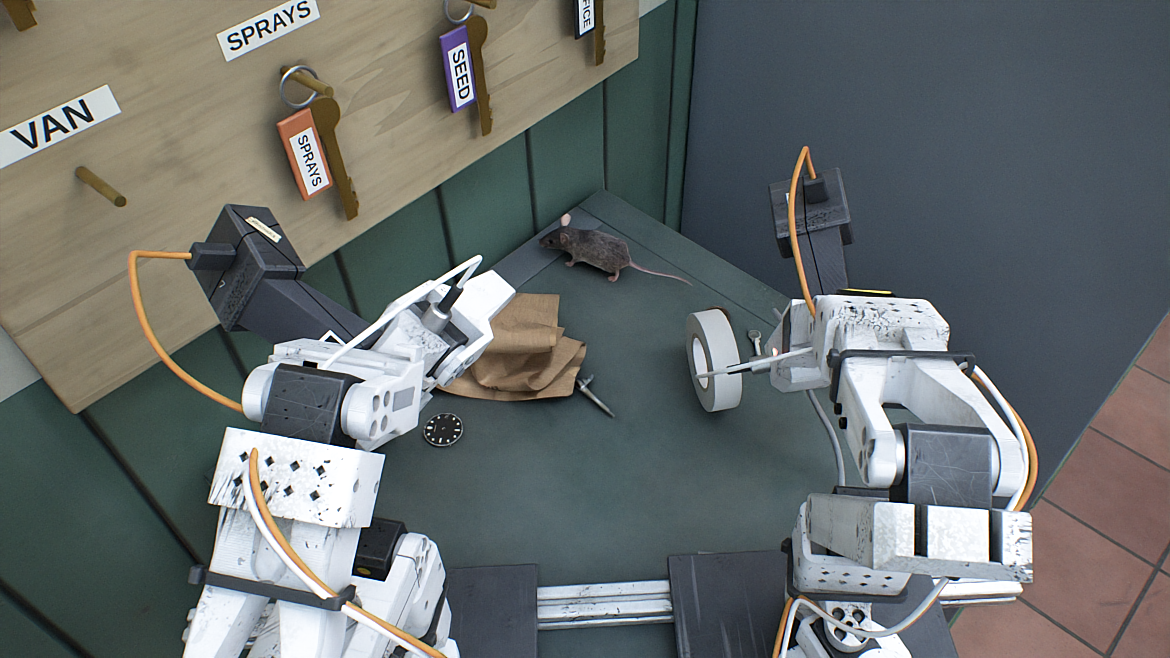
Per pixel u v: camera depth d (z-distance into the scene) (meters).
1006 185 0.695
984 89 0.663
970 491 0.308
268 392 0.338
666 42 0.810
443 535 0.597
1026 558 0.299
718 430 0.647
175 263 0.517
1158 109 0.587
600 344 0.704
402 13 0.545
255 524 0.327
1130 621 1.420
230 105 0.491
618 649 0.544
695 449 0.637
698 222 0.988
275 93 0.508
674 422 0.653
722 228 0.964
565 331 0.714
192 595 0.717
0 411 0.508
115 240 0.482
